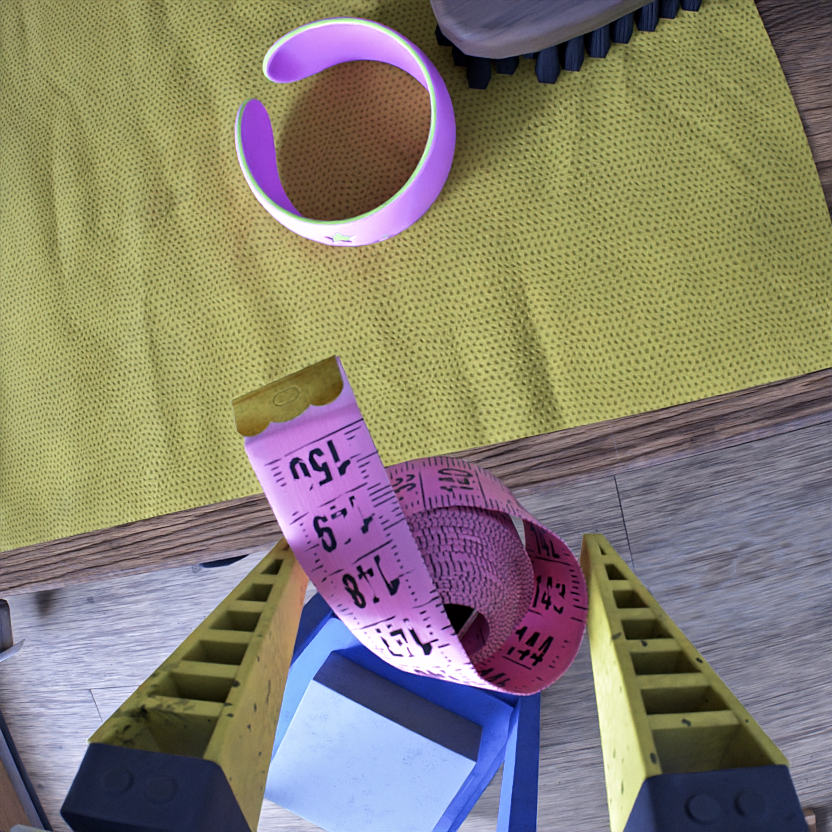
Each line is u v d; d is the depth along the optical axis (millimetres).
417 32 218
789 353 209
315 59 218
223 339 242
